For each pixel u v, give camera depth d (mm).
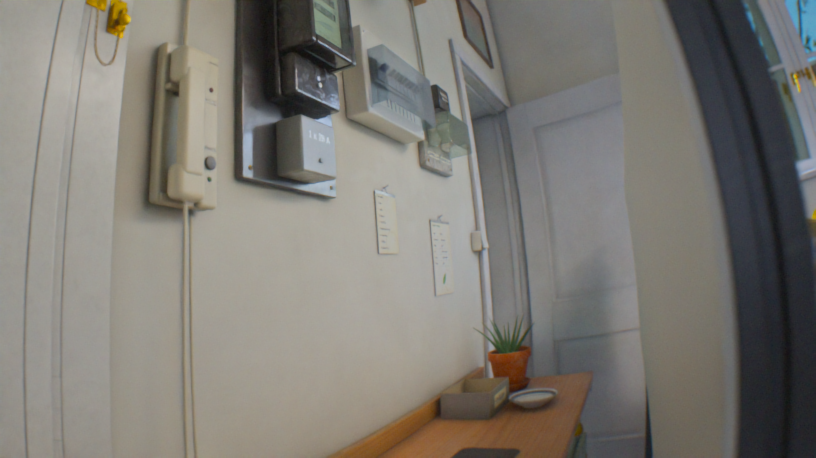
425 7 1760
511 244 2208
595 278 1829
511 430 776
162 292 576
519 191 2241
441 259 1257
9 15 488
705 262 153
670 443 264
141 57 669
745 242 125
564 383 1029
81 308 467
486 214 2363
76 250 487
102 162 550
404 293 1051
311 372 735
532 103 2332
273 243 764
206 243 659
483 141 2507
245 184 756
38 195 458
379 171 1110
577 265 1913
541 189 2164
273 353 685
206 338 602
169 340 558
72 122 534
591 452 1483
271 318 707
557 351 1820
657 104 246
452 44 1863
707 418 131
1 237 412
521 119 2351
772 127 129
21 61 486
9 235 420
